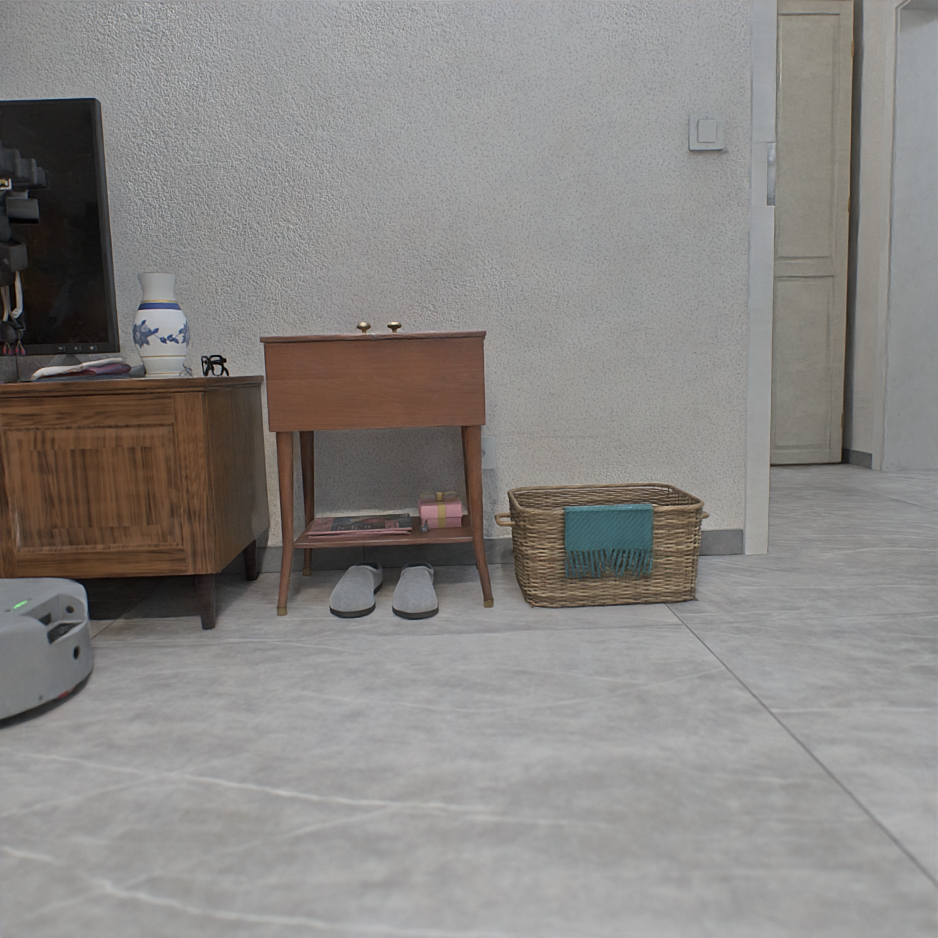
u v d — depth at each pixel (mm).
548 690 1192
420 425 1563
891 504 2611
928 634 1376
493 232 1868
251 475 1751
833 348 3564
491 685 1218
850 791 883
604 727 1064
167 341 1547
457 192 1852
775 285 3523
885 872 739
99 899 733
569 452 1948
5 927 696
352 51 1799
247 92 1801
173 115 1801
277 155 1823
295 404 1546
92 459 1416
